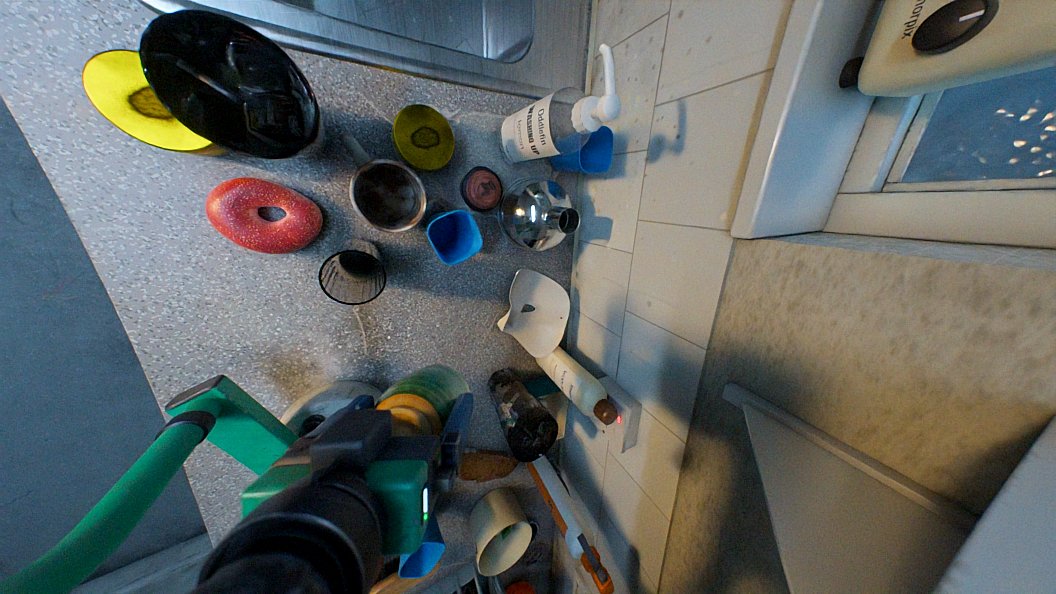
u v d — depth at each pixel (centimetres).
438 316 49.7
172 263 34.2
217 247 35.3
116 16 28.7
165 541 122.2
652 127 40.2
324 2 45.9
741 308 33.5
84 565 19.2
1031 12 20.7
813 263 27.7
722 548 39.7
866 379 25.9
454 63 40.4
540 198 43.9
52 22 27.7
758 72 29.3
